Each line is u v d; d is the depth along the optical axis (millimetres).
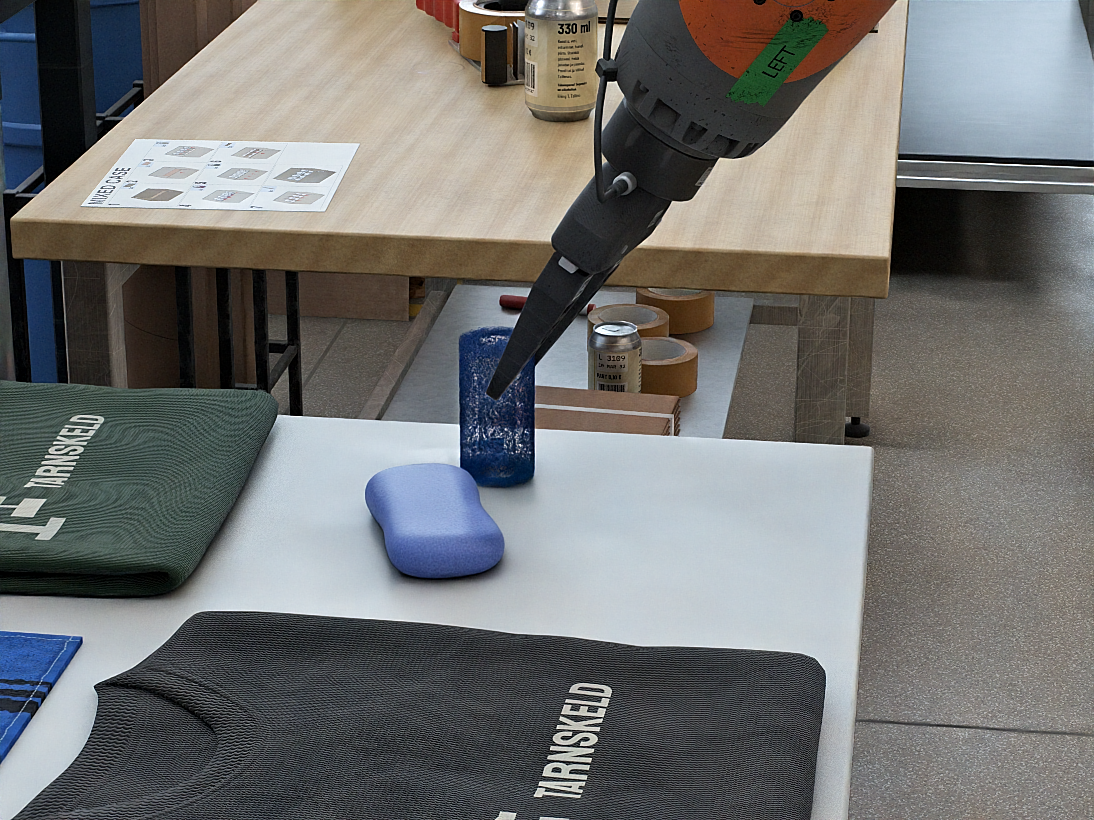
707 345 3624
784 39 1404
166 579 1435
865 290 2085
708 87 1428
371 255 2132
